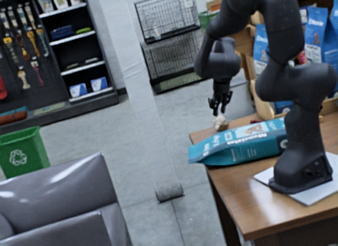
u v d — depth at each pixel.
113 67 6.530
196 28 5.976
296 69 1.462
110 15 2.834
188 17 6.455
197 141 2.188
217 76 1.778
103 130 5.244
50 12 5.864
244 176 1.728
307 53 2.164
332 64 2.039
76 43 6.344
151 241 2.805
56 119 6.141
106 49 6.445
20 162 4.006
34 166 4.027
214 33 1.631
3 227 2.157
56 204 2.285
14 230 2.285
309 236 1.470
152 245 2.762
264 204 1.511
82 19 6.262
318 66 1.437
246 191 1.620
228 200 1.595
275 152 1.807
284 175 1.529
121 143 4.648
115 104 6.231
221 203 2.336
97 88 6.150
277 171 1.558
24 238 1.744
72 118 6.147
